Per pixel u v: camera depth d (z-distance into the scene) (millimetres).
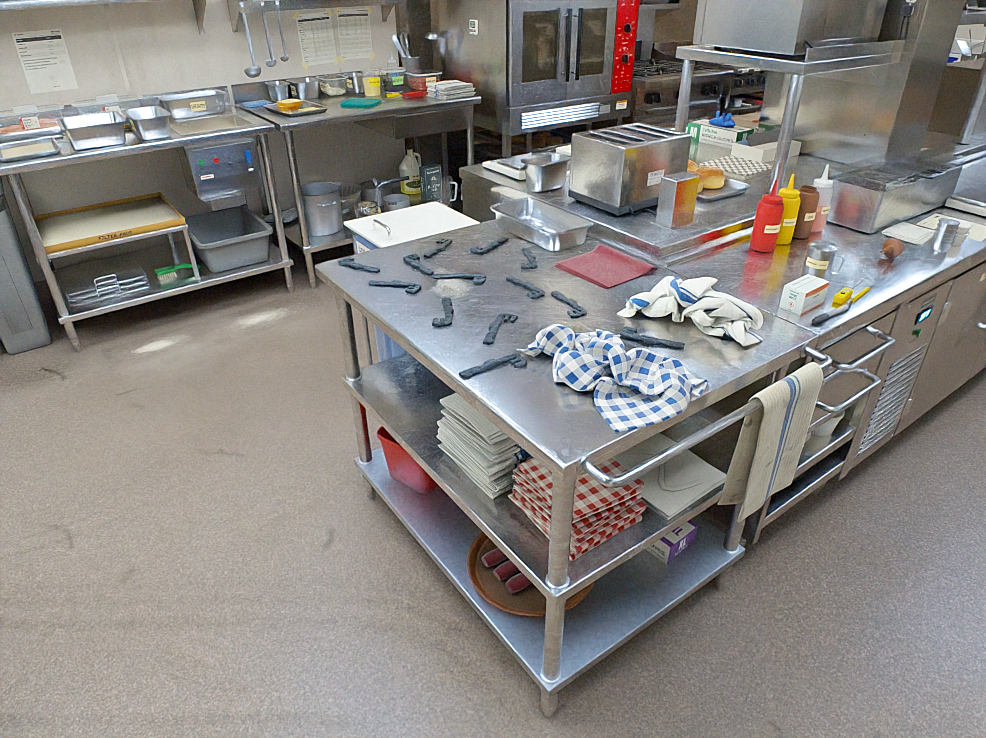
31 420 2652
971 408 2682
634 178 1934
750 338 1423
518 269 1773
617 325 1500
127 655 1739
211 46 3525
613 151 1893
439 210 2345
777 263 1802
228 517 2184
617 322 1513
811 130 2569
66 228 3143
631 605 1675
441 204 2403
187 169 3204
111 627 1814
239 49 3614
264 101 3654
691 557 1809
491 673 1700
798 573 1967
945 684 1647
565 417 1202
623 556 1397
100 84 3300
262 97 3748
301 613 1860
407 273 1756
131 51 3317
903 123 2350
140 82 3402
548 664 1465
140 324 3361
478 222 2235
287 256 3541
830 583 1932
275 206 3381
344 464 2414
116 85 3344
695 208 2048
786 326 1493
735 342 1431
